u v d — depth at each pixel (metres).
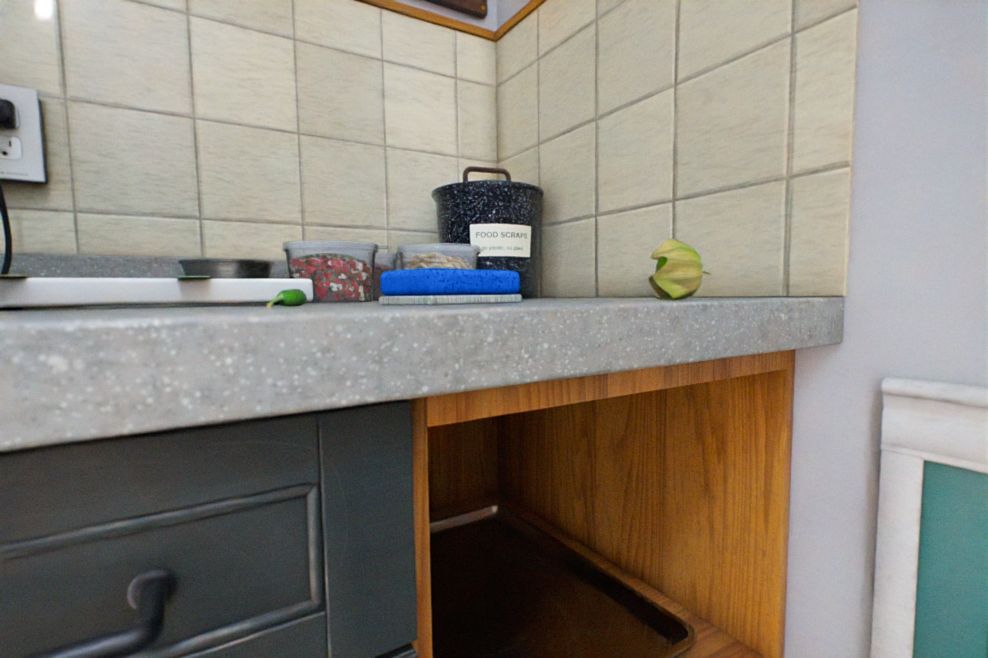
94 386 0.196
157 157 0.736
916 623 0.467
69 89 0.680
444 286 0.380
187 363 0.212
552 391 0.376
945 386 0.436
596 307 0.332
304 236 0.849
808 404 0.548
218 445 0.242
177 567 0.240
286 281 0.473
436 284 0.375
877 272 0.487
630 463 0.751
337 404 0.246
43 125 0.668
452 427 1.017
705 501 0.643
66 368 0.191
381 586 0.291
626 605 0.678
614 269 0.773
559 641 0.614
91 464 0.217
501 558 0.810
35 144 0.641
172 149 0.744
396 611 0.297
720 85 0.607
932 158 0.447
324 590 0.276
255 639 0.257
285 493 0.261
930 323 0.455
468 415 0.340
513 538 0.875
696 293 0.651
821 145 0.516
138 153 0.723
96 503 0.219
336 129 0.865
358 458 0.279
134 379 0.202
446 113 0.971
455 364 0.279
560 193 0.872
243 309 0.324
